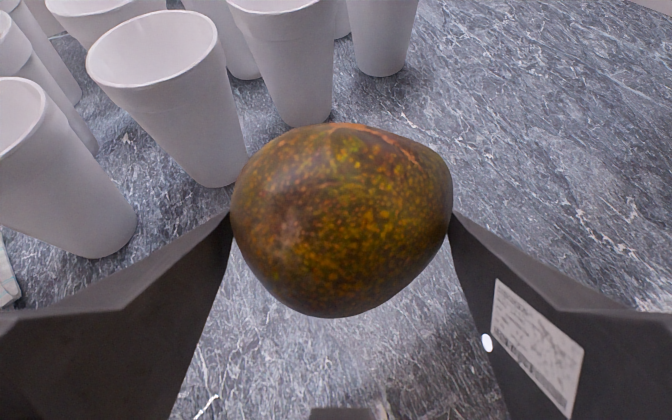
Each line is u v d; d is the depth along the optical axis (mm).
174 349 93
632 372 57
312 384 244
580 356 68
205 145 285
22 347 52
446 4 491
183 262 94
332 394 240
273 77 317
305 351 256
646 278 268
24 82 232
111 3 341
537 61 413
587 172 324
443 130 364
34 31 360
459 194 320
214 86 255
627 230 290
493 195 317
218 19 355
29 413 55
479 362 244
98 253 299
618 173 321
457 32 454
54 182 229
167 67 298
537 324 80
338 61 438
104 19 279
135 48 275
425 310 266
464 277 114
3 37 265
